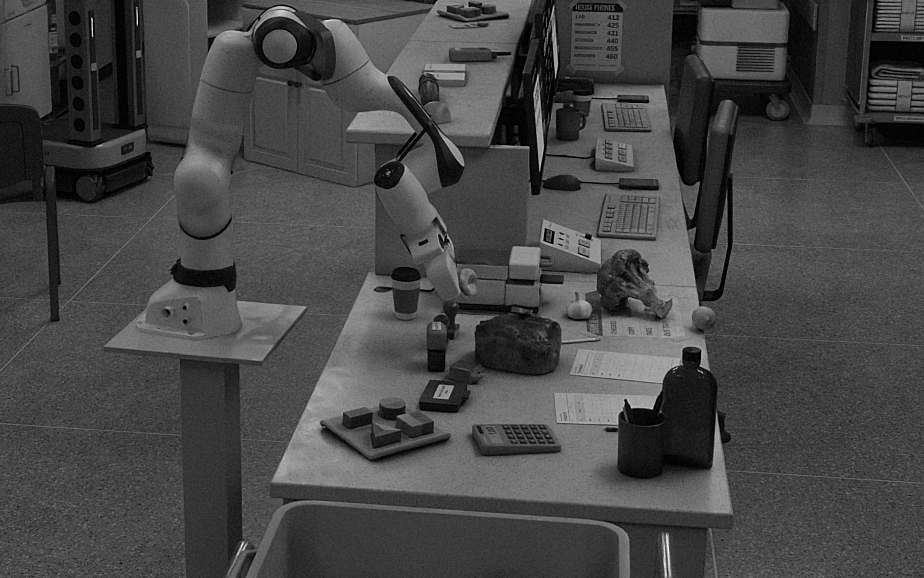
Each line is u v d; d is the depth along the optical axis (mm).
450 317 3442
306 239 6700
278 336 3347
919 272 6268
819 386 5136
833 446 4690
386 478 2777
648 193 4584
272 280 6176
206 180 3202
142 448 4679
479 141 3725
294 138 7728
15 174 5535
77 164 7217
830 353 5420
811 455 4630
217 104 3231
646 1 6036
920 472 4520
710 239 4407
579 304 3551
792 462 4584
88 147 7199
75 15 7065
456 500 2717
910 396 5056
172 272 3369
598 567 2250
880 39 8059
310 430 2975
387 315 3586
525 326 3249
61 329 5650
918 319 5746
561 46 6128
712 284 6127
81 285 6119
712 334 5599
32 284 6131
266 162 7902
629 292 3556
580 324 3529
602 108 5647
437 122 3815
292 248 6577
